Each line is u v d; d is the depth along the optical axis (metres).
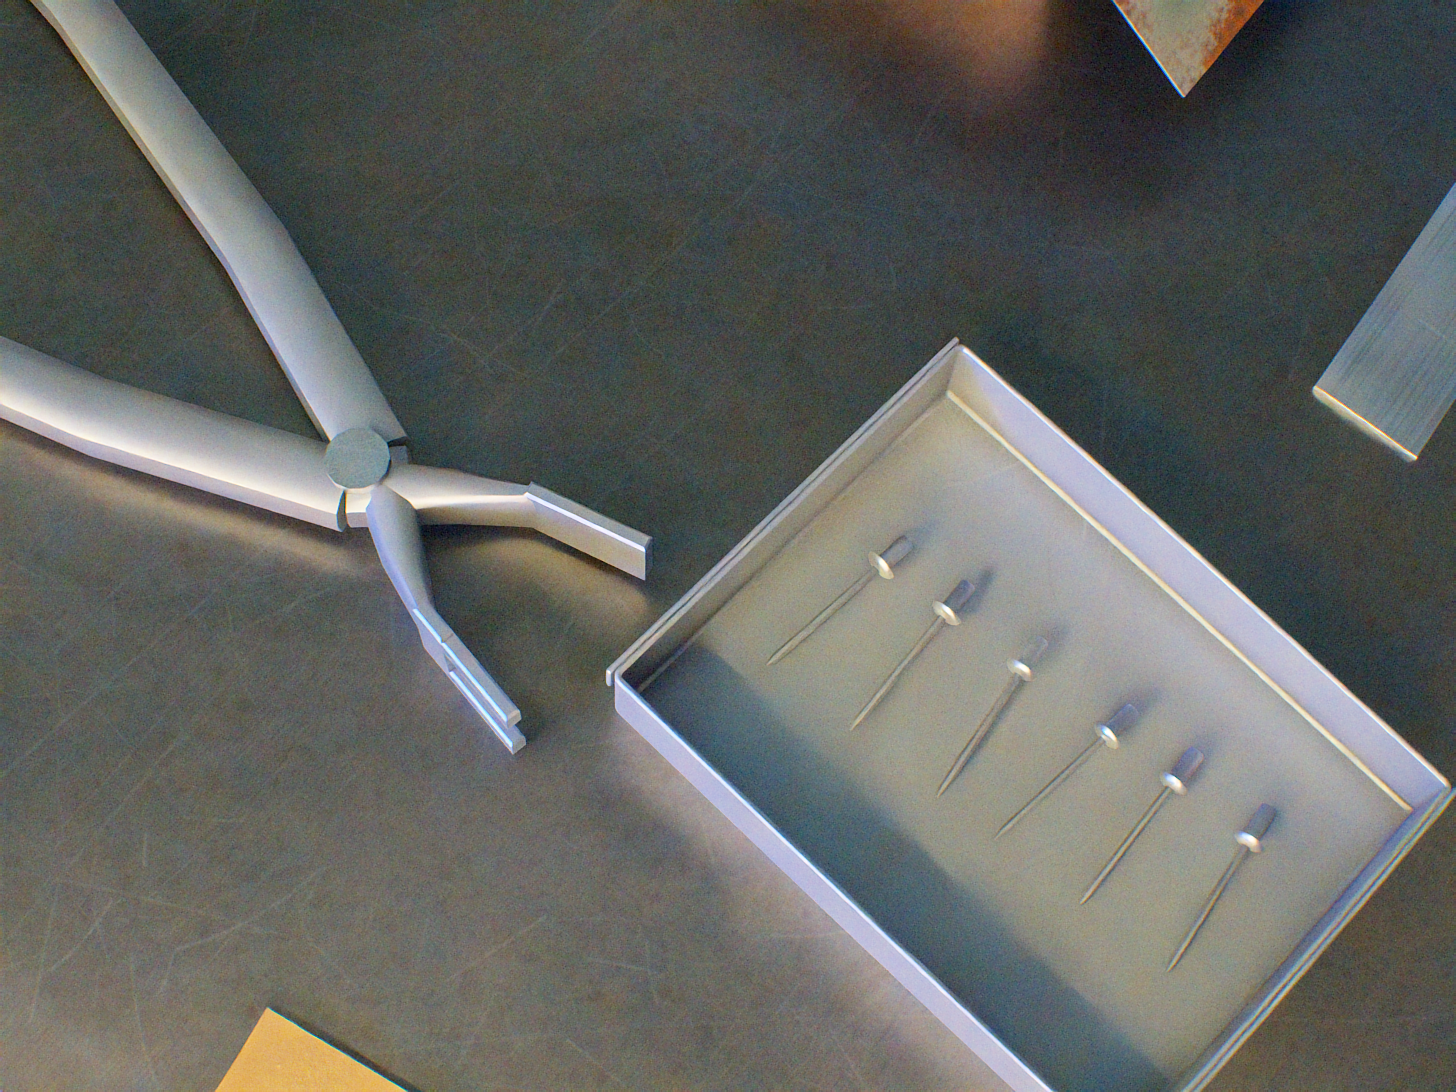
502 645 0.412
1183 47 0.423
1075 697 0.412
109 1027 0.386
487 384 0.430
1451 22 0.467
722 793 0.391
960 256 0.443
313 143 0.446
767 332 0.435
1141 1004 0.393
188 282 0.435
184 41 0.453
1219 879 0.401
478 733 0.407
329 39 0.454
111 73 0.433
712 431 0.428
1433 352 0.438
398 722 0.407
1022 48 0.460
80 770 0.401
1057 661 0.414
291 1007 0.388
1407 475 0.431
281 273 0.419
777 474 0.426
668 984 0.392
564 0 0.459
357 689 0.408
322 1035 0.387
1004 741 0.408
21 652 0.408
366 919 0.394
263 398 0.427
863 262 0.441
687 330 0.435
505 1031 0.389
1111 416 0.432
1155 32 0.420
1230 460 0.430
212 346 0.430
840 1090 0.387
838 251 0.442
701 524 0.422
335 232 0.439
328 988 0.390
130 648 0.409
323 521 0.407
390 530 0.402
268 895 0.395
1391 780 0.405
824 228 0.444
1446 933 0.400
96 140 0.445
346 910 0.395
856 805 0.403
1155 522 0.404
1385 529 0.427
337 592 0.415
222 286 0.435
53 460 0.421
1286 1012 0.394
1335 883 0.401
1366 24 0.466
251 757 0.403
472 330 0.433
